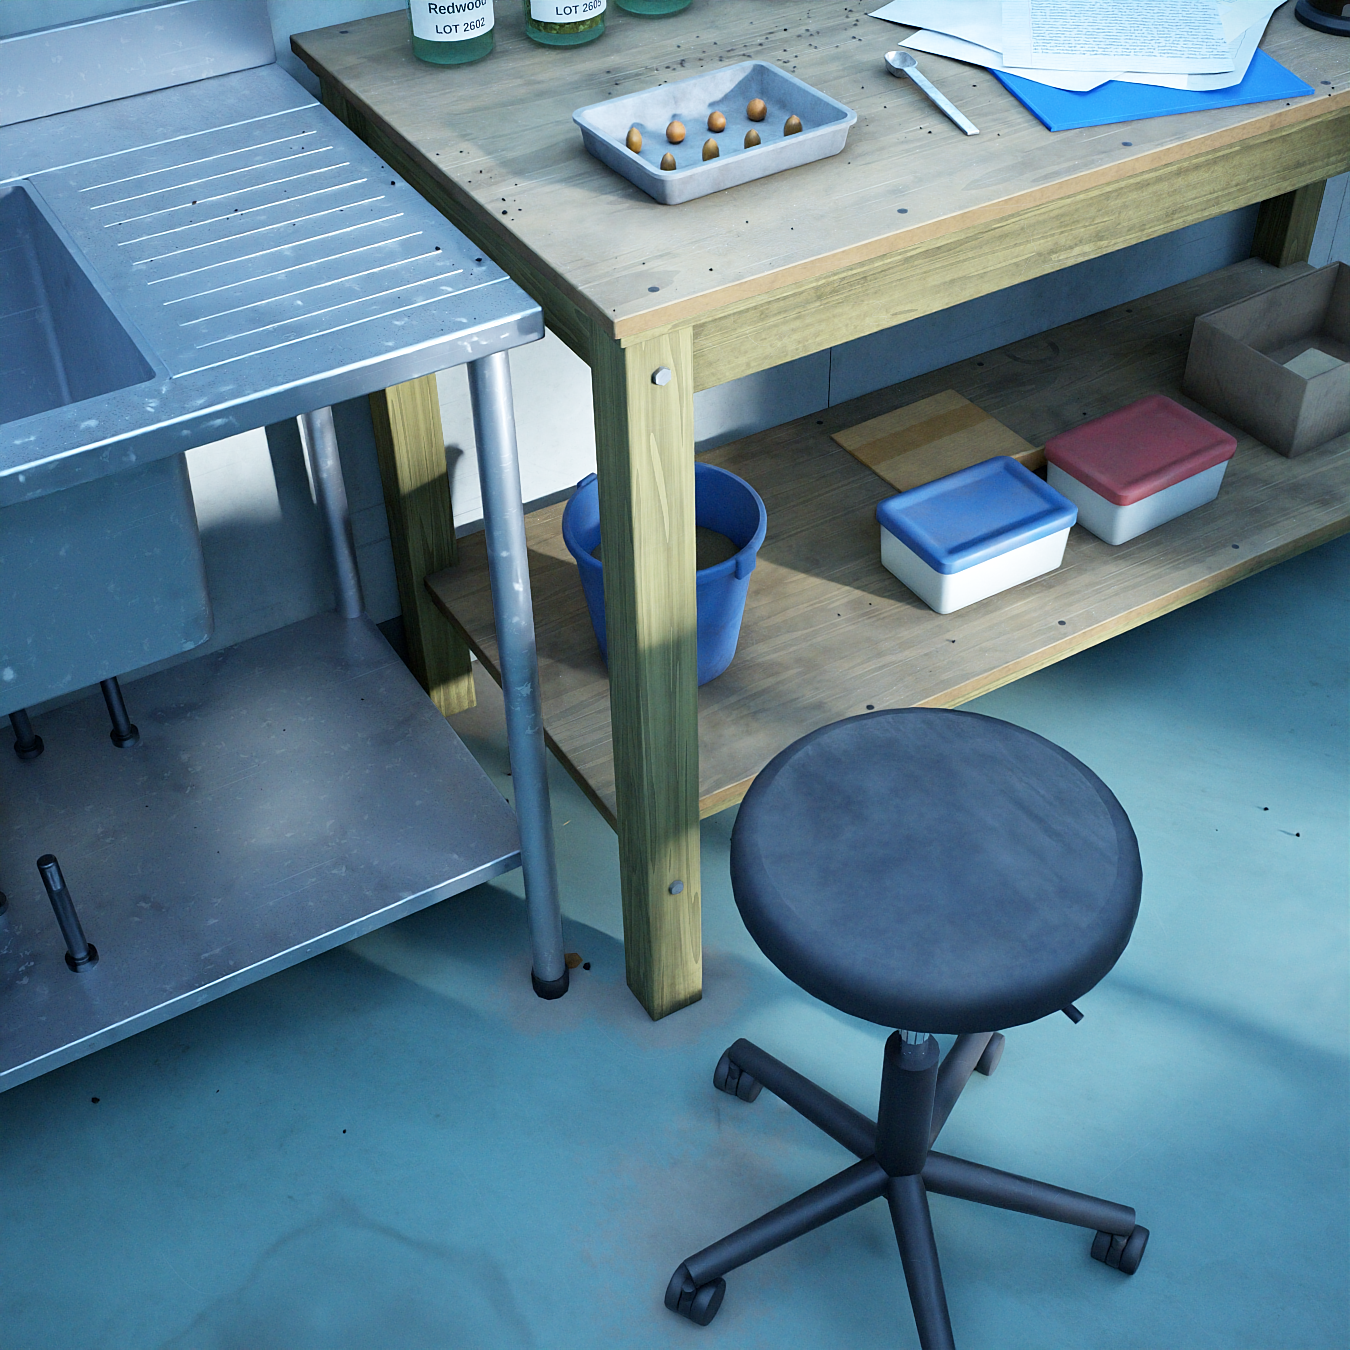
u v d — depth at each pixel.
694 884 1.878
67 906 1.749
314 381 1.363
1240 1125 1.872
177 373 1.370
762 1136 1.874
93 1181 1.849
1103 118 1.621
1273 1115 1.881
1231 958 2.040
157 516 1.431
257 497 2.127
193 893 1.879
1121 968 2.033
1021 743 1.504
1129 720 2.343
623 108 1.603
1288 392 2.322
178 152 1.665
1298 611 2.505
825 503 2.313
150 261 1.505
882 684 2.046
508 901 2.128
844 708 2.016
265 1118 1.903
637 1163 1.852
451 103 1.686
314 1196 1.831
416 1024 1.993
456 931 2.094
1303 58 1.724
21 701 1.471
